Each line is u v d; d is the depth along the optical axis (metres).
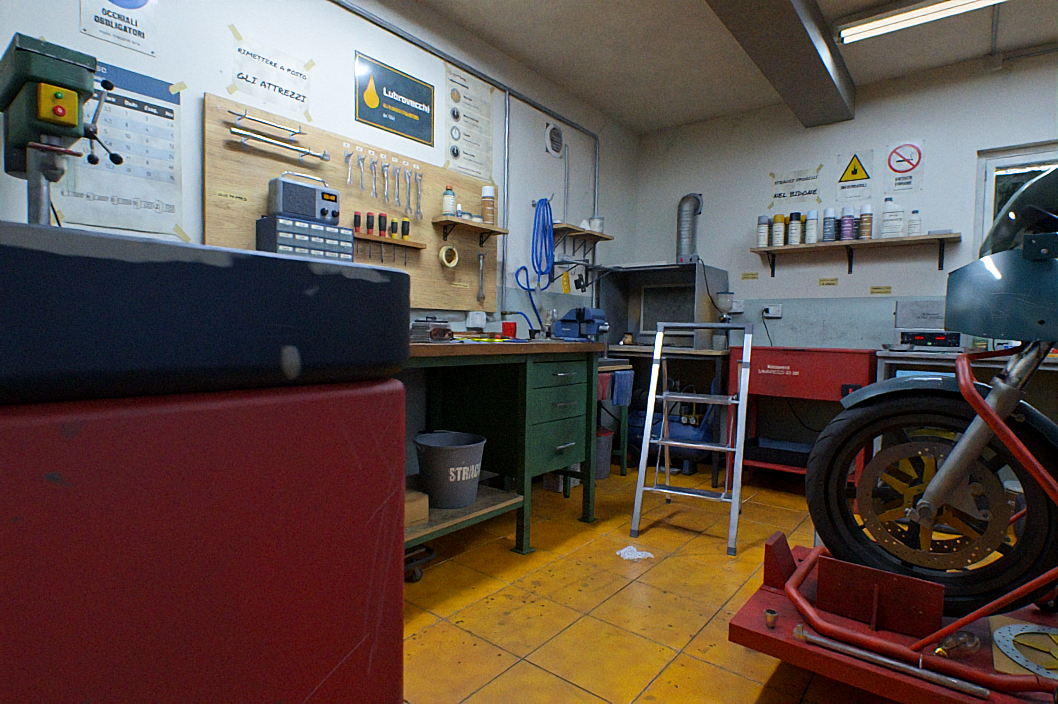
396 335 0.147
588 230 3.501
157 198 1.805
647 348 3.654
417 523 1.965
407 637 1.692
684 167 4.084
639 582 2.104
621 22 2.742
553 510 2.928
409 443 2.677
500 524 2.700
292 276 0.123
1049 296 1.145
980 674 1.176
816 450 1.567
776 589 1.615
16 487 0.091
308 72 2.191
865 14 2.584
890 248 3.287
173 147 1.834
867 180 3.351
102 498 0.101
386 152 2.464
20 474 0.092
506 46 2.999
